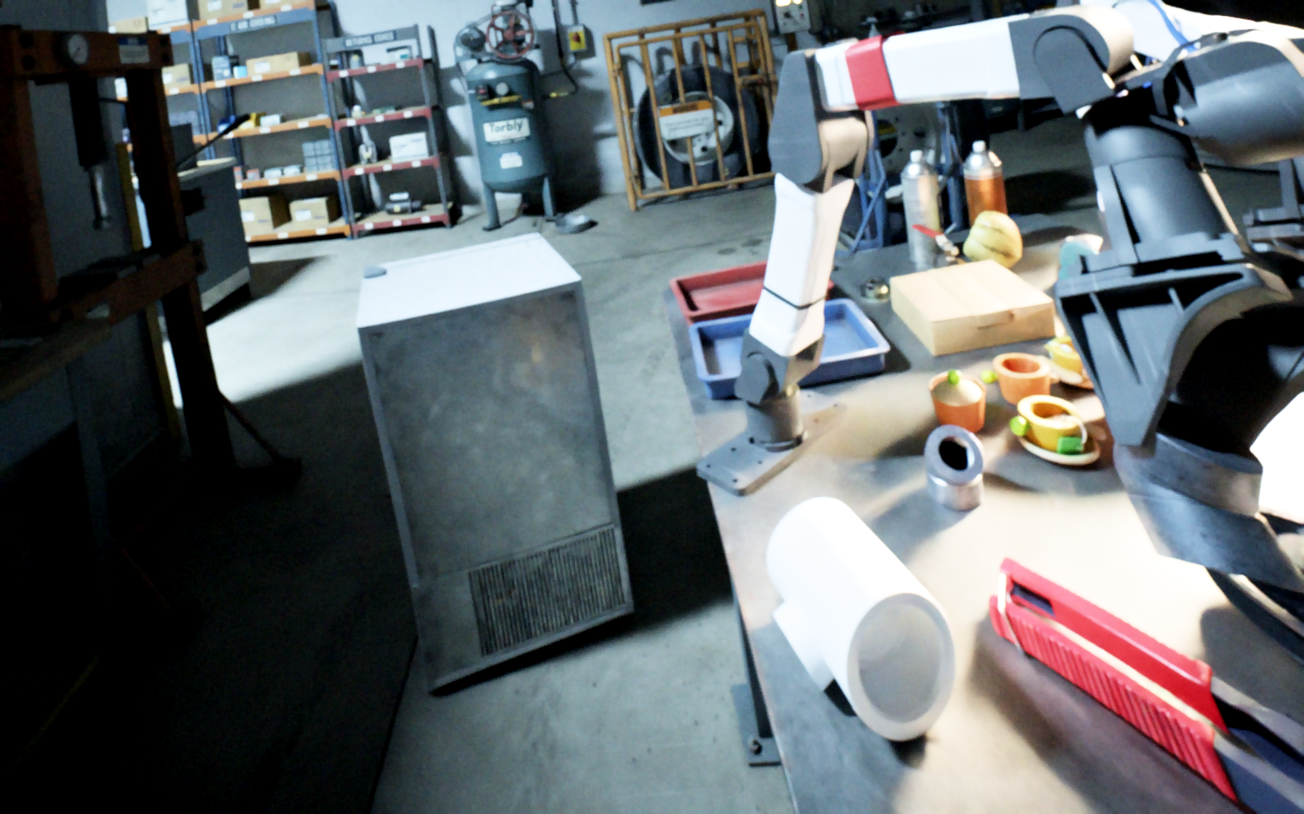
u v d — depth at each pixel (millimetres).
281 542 1799
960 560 501
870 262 1180
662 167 5233
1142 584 468
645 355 2736
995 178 1073
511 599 1375
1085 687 406
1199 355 358
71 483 1298
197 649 1476
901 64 529
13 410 1170
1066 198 3462
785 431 676
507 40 5409
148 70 2259
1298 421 604
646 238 4452
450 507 1313
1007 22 443
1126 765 381
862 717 388
